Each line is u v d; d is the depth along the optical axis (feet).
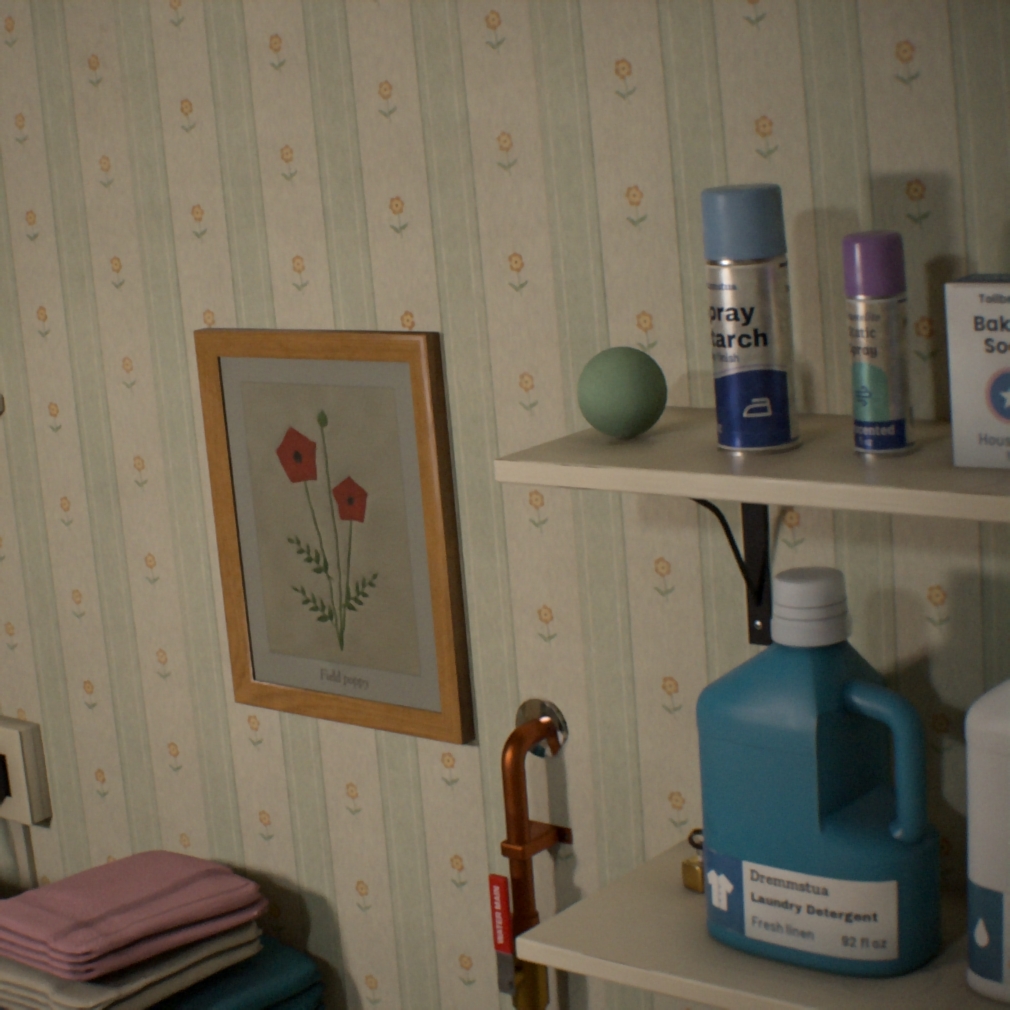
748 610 5.719
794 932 5.080
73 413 7.554
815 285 5.389
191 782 7.520
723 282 4.966
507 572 6.311
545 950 5.430
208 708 7.373
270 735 7.180
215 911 6.780
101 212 7.235
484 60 5.978
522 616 6.305
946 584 5.293
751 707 5.062
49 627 7.906
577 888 6.367
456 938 6.766
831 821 4.984
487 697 6.466
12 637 8.080
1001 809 4.651
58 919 6.644
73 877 7.071
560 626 6.211
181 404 7.150
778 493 4.747
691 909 5.536
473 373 6.246
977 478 4.528
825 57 5.226
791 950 5.098
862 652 5.509
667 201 5.653
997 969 4.731
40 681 8.015
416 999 6.952
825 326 5.393
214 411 6.958
